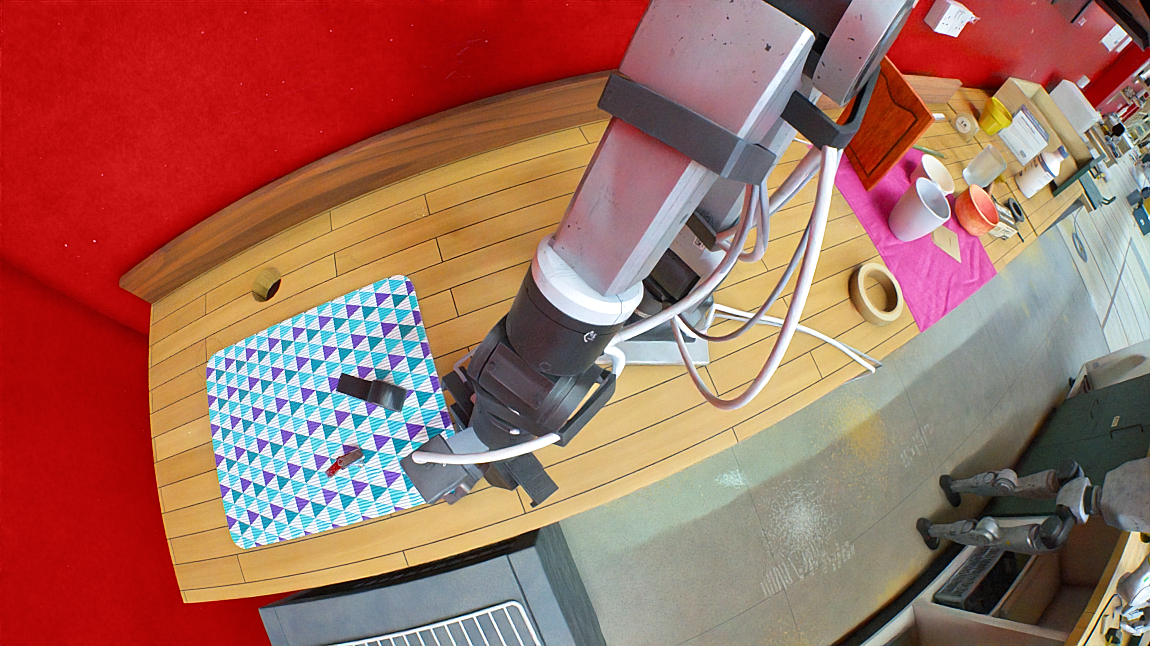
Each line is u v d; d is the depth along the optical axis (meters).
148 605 0.359
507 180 0.576
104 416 0.431
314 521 0.419
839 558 1.158
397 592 0.466
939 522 1.160
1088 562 0.463
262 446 0.447
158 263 0.460
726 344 0.495
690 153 0.128
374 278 0.527
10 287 0.252
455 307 0.512
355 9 0.326
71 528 0.278
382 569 0.407
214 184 0.431
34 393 0.280
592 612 0.995
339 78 0.398
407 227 0.553
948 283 0.526
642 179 0.148
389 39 0.380
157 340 0.500
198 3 0.219
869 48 0.083
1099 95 0.847
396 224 0.555
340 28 0.339
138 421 0.517
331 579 0.400
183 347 0.496
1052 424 1.093
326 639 0.434
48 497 0.255
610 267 0.176
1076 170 0.528
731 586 1.154
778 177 0.585
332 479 0.437
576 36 0.470
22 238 0.247
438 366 0.488
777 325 0.499
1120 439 0.557
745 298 0.515
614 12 0.446
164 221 0.426
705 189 0.157
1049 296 1.517
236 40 0.283
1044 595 0.558
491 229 0.549
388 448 0.451
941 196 0.470
